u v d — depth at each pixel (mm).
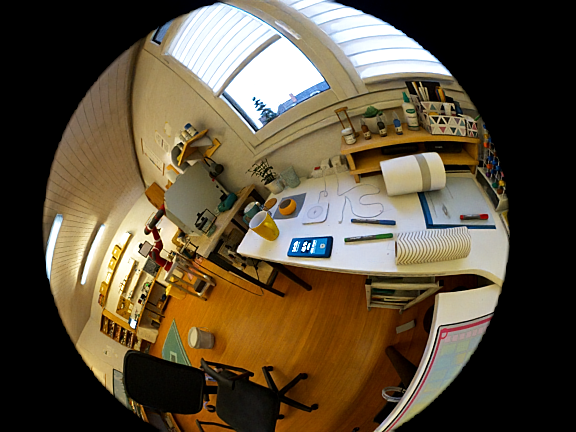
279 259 458
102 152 426
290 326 934
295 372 613
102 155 455
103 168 598
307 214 503
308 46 147
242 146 728
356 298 787
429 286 187
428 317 290
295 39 126
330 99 333
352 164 393
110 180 904
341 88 272
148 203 2874
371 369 363
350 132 320
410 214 245
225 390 345
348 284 896
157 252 1394
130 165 1272
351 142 346
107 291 1420
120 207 1721
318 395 385
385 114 275
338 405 248
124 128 559
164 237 3286
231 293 1621
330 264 333
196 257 3421
